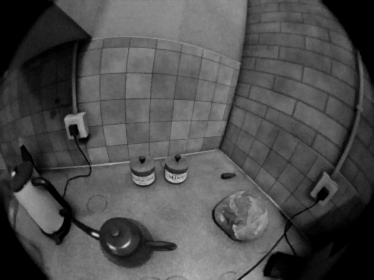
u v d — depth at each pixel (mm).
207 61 456
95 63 284
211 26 372
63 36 115
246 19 382
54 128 297
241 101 583
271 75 394
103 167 476
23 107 145
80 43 208
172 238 283
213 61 465
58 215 166
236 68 528
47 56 142
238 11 343
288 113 362
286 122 376
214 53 445
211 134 685
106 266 146
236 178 557
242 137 597
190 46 394
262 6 251
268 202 424
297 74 283
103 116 396
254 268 180
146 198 396
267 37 336
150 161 448
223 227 319
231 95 604
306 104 282
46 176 292
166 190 446
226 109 639
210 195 452
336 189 141
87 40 217
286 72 325
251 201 321
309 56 202
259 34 365
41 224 90
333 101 171
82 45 218
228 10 332
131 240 166
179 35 359
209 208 397
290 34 227
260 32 354
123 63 334
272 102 423
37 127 237
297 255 161
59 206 190
